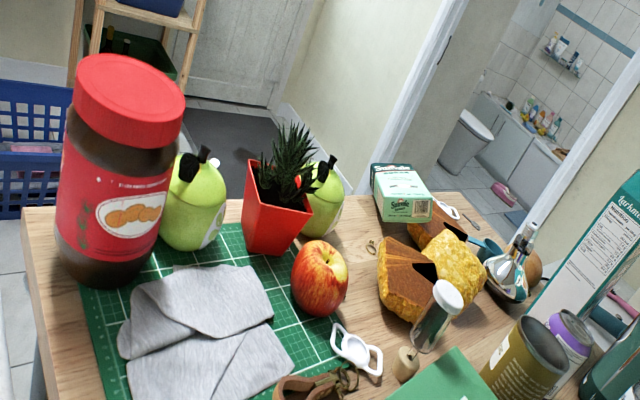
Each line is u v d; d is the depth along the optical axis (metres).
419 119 2.827
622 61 4.480
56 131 1.818
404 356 0.550
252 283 0.528
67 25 2.113
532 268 0.911
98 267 0.408
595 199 1.794
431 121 2.929
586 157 1.801
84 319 0.409
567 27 4.855
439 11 2.294
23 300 1.389
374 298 0.648
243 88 3.025
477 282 0.712
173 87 0.417
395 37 2.529
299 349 0.507
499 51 4.682
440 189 3.827
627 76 1.694
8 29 1.979
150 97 0.385
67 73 2.215
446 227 0.827
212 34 2.686
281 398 0.430
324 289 0.523
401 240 0.809
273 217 0.551
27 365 1.265
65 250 0.405
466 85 2.950
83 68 0.366
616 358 0.678
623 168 1.720
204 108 2.806
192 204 0.481
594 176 1.795
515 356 0.553
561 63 4.812
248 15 2.759
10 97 1.662
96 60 0.384
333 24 2.903
